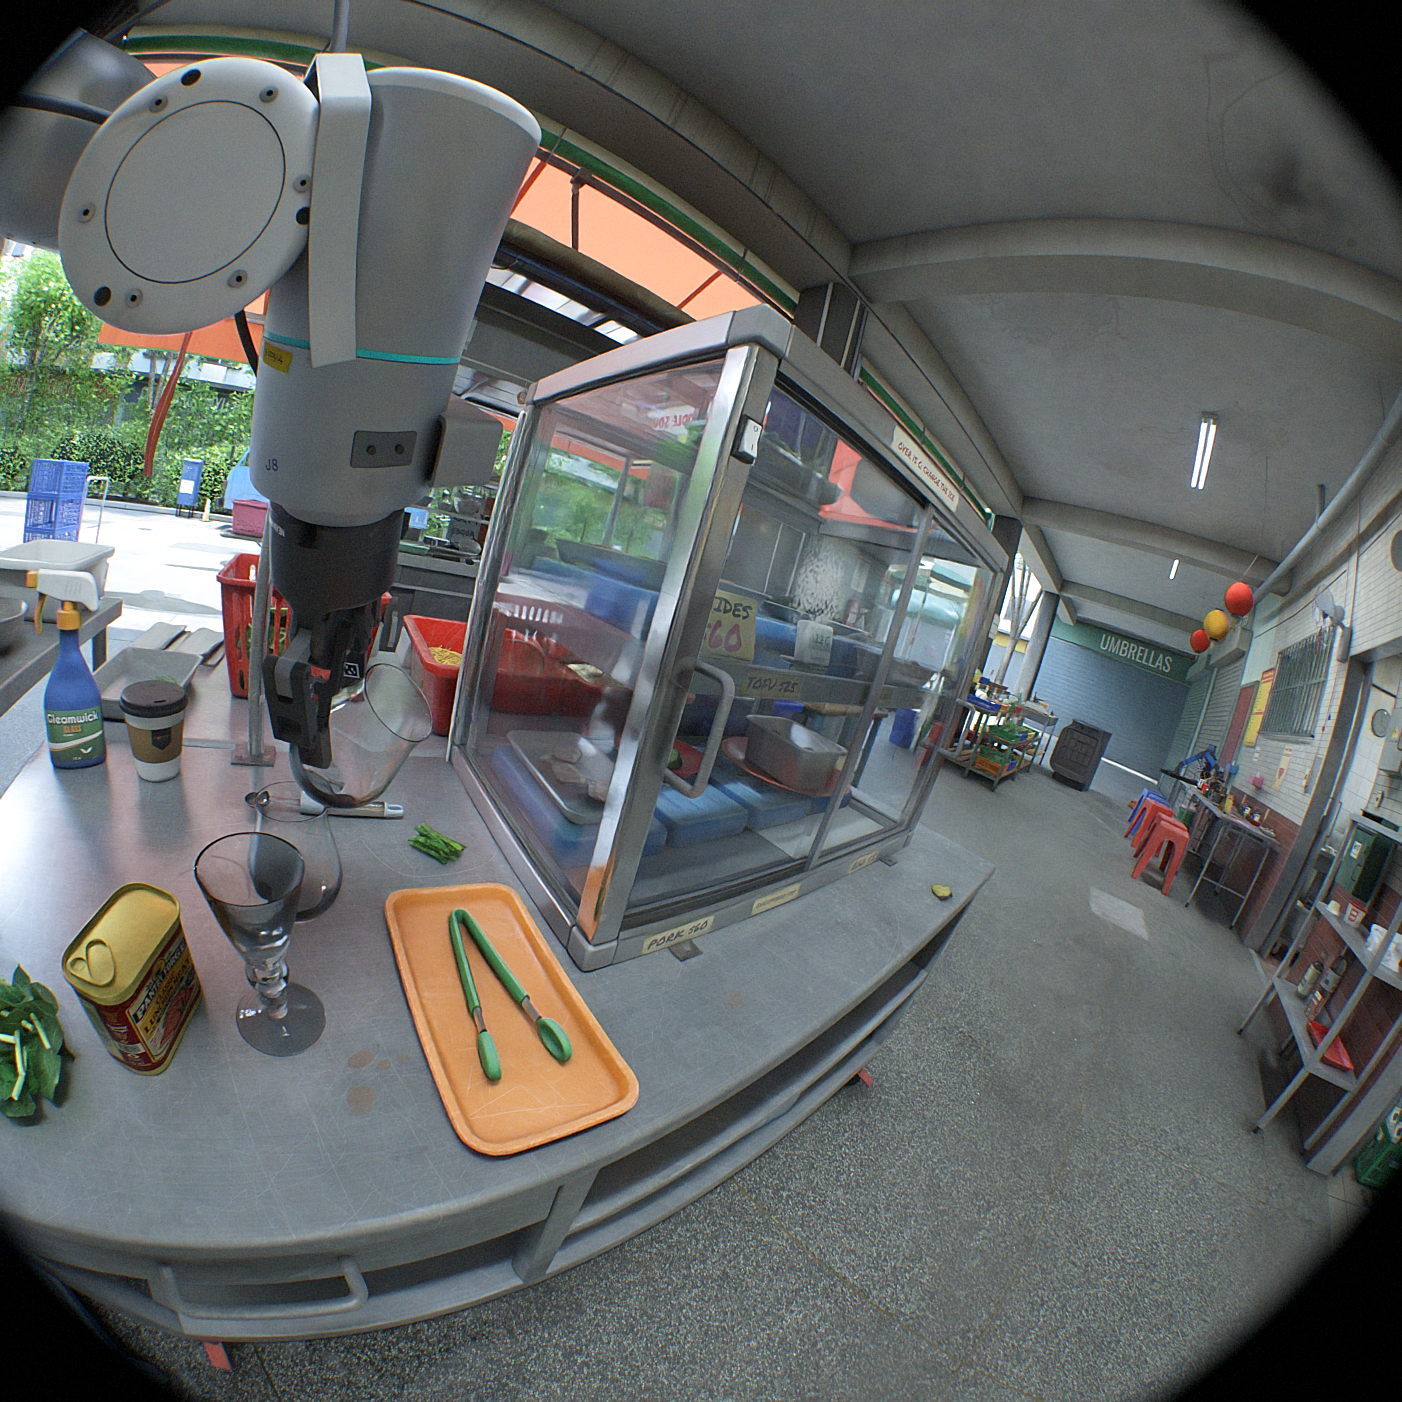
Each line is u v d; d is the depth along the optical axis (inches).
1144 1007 49.09
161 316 3.13
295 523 7.49
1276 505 84.08
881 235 83.41
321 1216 4.89
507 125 4.46
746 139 64.95
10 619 11.13
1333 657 61.73
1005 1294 13.43
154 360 246.95
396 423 6.98
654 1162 16.48
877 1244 20.75
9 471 157.28
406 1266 11.57
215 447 309.63
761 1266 19.30
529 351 76.90
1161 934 73.15
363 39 27.88
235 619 27.69
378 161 3.91
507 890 17.87
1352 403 30.44
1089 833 140.28
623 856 14.92
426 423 7.61
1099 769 320.82
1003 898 83.08
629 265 94.53
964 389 138.92
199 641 28.66
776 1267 19.22
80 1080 3.54
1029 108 33.37
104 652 24.29
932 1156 29.13
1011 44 22.95
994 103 36.03
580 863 20.51
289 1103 7.14
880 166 62.20
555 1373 9.49
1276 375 46.39
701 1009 15.36
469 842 21.07
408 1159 7.31
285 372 5.53
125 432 257.26
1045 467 166.11
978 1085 37.71
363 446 6.79
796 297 107.67
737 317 12.34
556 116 54.78
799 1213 23.98
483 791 23.49
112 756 14.28
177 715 15.34
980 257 67.75
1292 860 60.74
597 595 20.27
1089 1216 18.22
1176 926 77.13
